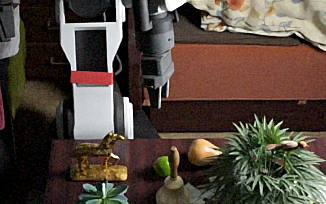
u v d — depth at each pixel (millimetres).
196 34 2714
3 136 2624
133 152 2094
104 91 2138
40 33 3020
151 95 1911
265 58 2771
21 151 2961
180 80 2821
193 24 2747
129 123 2173
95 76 2125
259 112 2970
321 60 2780
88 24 2111
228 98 2878
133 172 2039
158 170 2001
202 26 2706
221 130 3020
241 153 1833
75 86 2130
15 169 2711
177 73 2801
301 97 2884
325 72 2814
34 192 2572
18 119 3104
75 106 2141
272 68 2798
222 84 2839
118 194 1809
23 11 2959
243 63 2782
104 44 2160
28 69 3122
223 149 1970
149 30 1841
